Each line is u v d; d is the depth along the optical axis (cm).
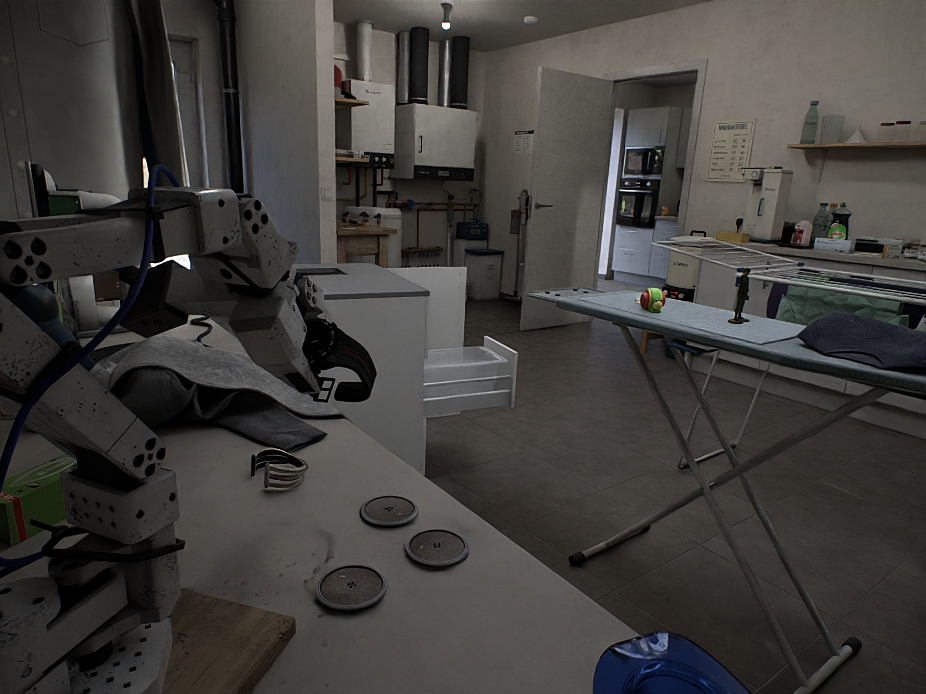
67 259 25.9
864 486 261.6
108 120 121.1
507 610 41.9
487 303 628.5
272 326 39.1
